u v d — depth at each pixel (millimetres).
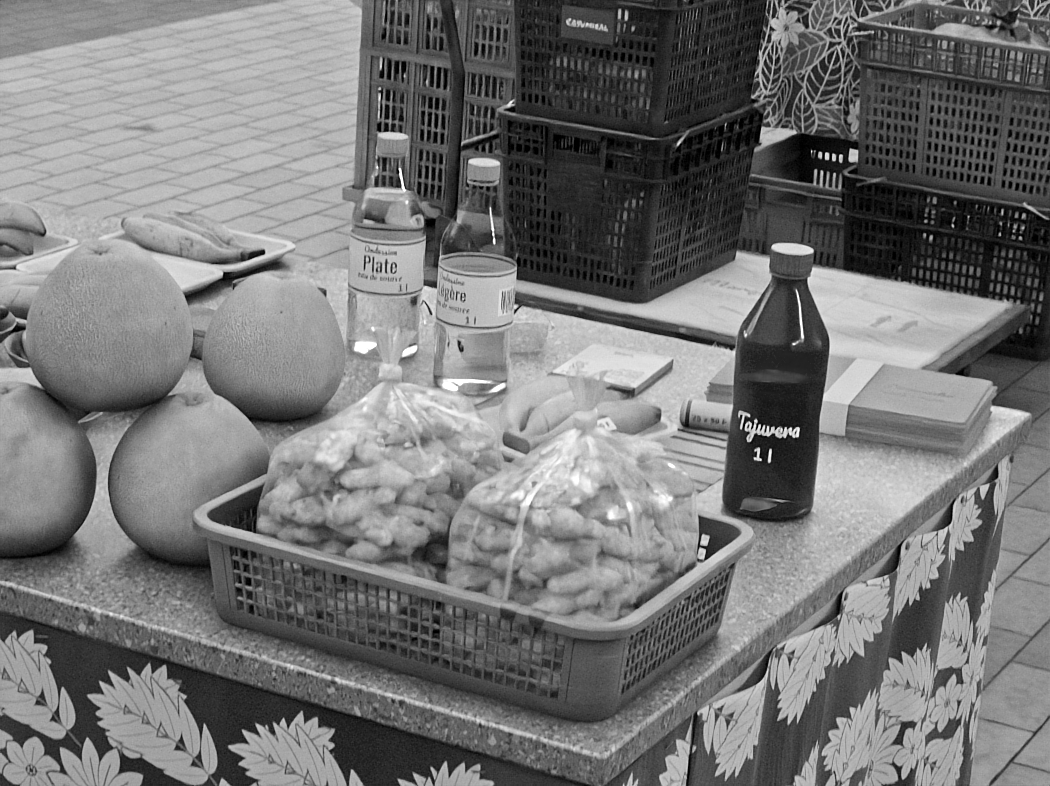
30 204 3367
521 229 5571
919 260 6067
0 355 2759
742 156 5856
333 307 3010
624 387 2759
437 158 6364
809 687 2301
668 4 5282
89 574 2205
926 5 6298
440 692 2026
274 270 3144
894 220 6055
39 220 3083
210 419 2207
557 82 5448
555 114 5474
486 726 1981
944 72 5926
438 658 2087
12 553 2217
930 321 5516
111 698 2156
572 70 5423
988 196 5963
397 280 2799
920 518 2516
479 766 1999
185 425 2201
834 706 2415
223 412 2219
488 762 1994
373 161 6453
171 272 3074
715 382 2721
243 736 2103
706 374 2858
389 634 2046
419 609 2020
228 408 2227
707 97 5559
